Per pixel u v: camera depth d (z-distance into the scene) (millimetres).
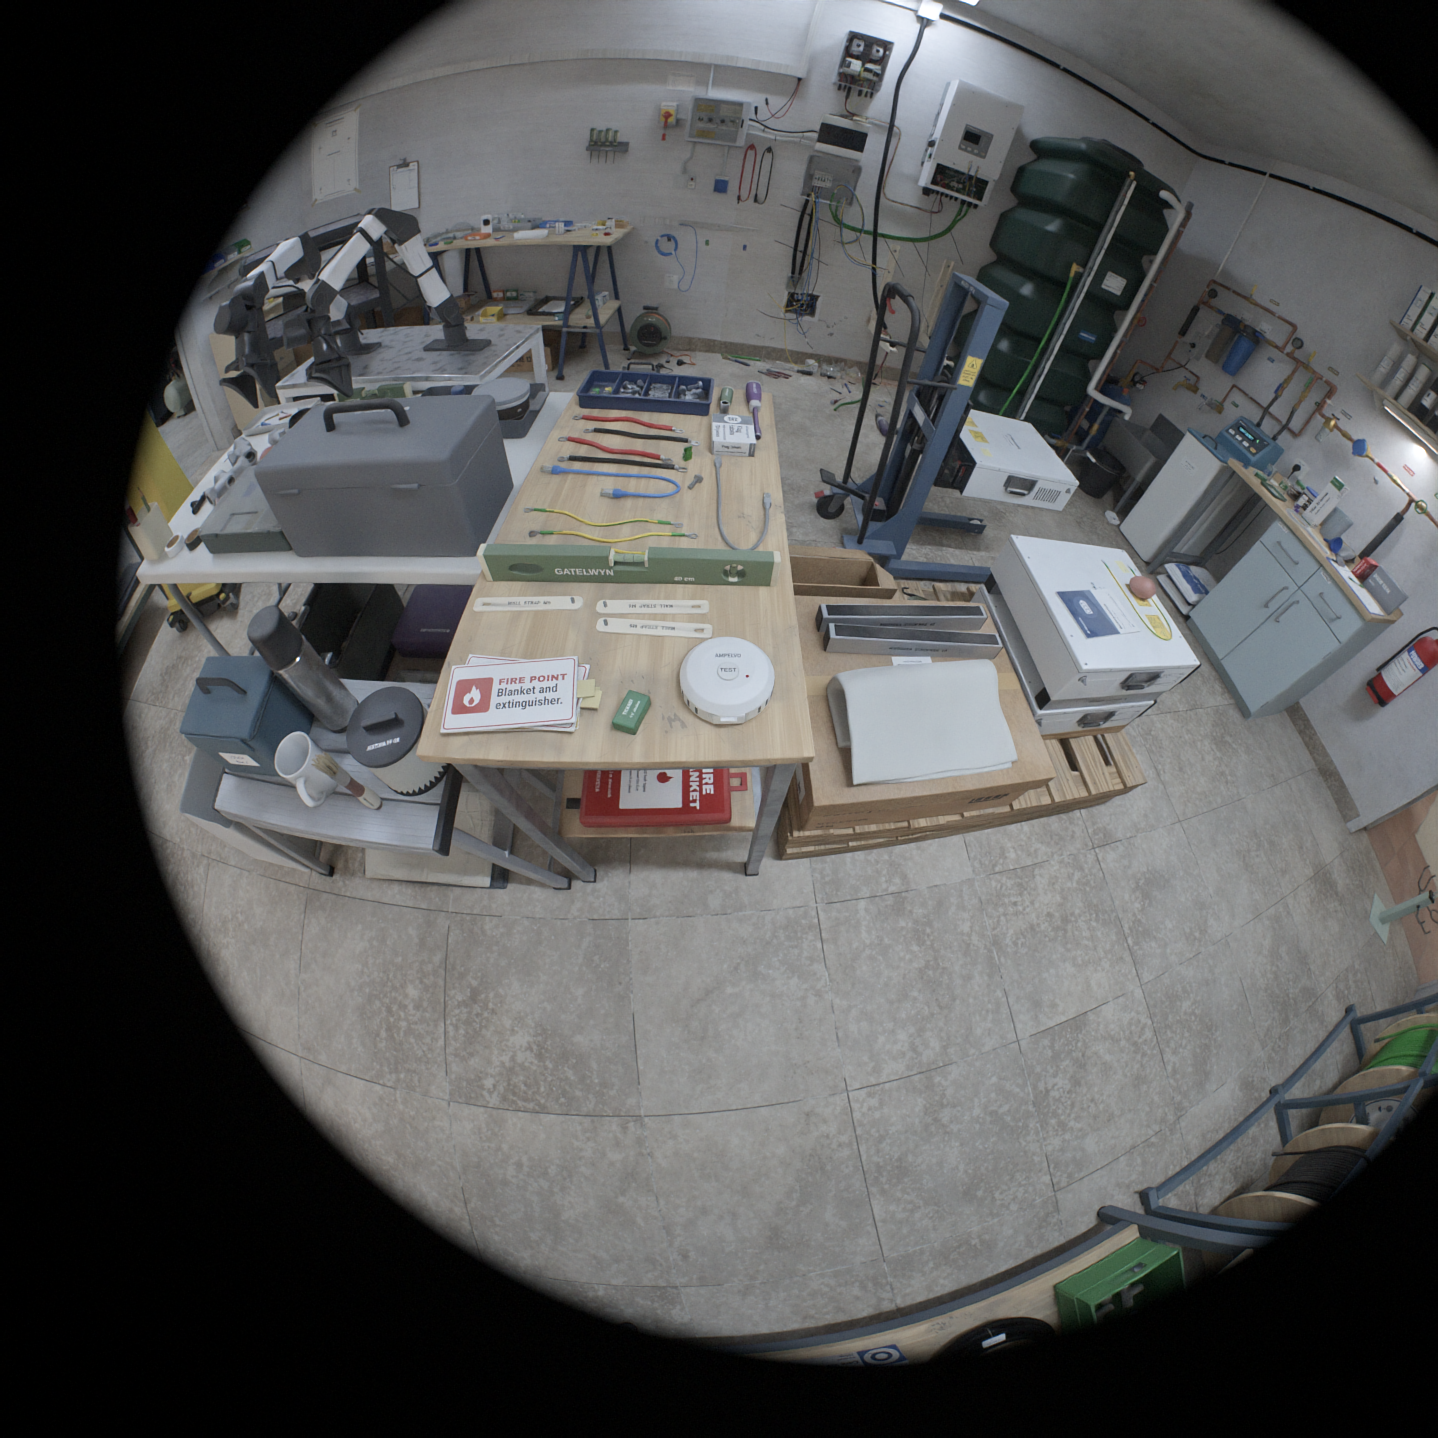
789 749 520
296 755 479
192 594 790
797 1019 906
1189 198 2342
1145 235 2040
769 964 973
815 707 972
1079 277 2237
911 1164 719
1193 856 1419
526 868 799
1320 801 1748
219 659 418
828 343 3114
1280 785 1748
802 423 2603
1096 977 1095
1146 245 2088
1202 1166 682
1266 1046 970
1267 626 1842
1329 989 1114
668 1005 856
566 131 1696
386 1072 513
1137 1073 915
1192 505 2295
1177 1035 996
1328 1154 447
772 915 1049
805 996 944
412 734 532
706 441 870
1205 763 1719
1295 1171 474
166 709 644
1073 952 1135
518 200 1912
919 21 1540
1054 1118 823
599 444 773
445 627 1177
